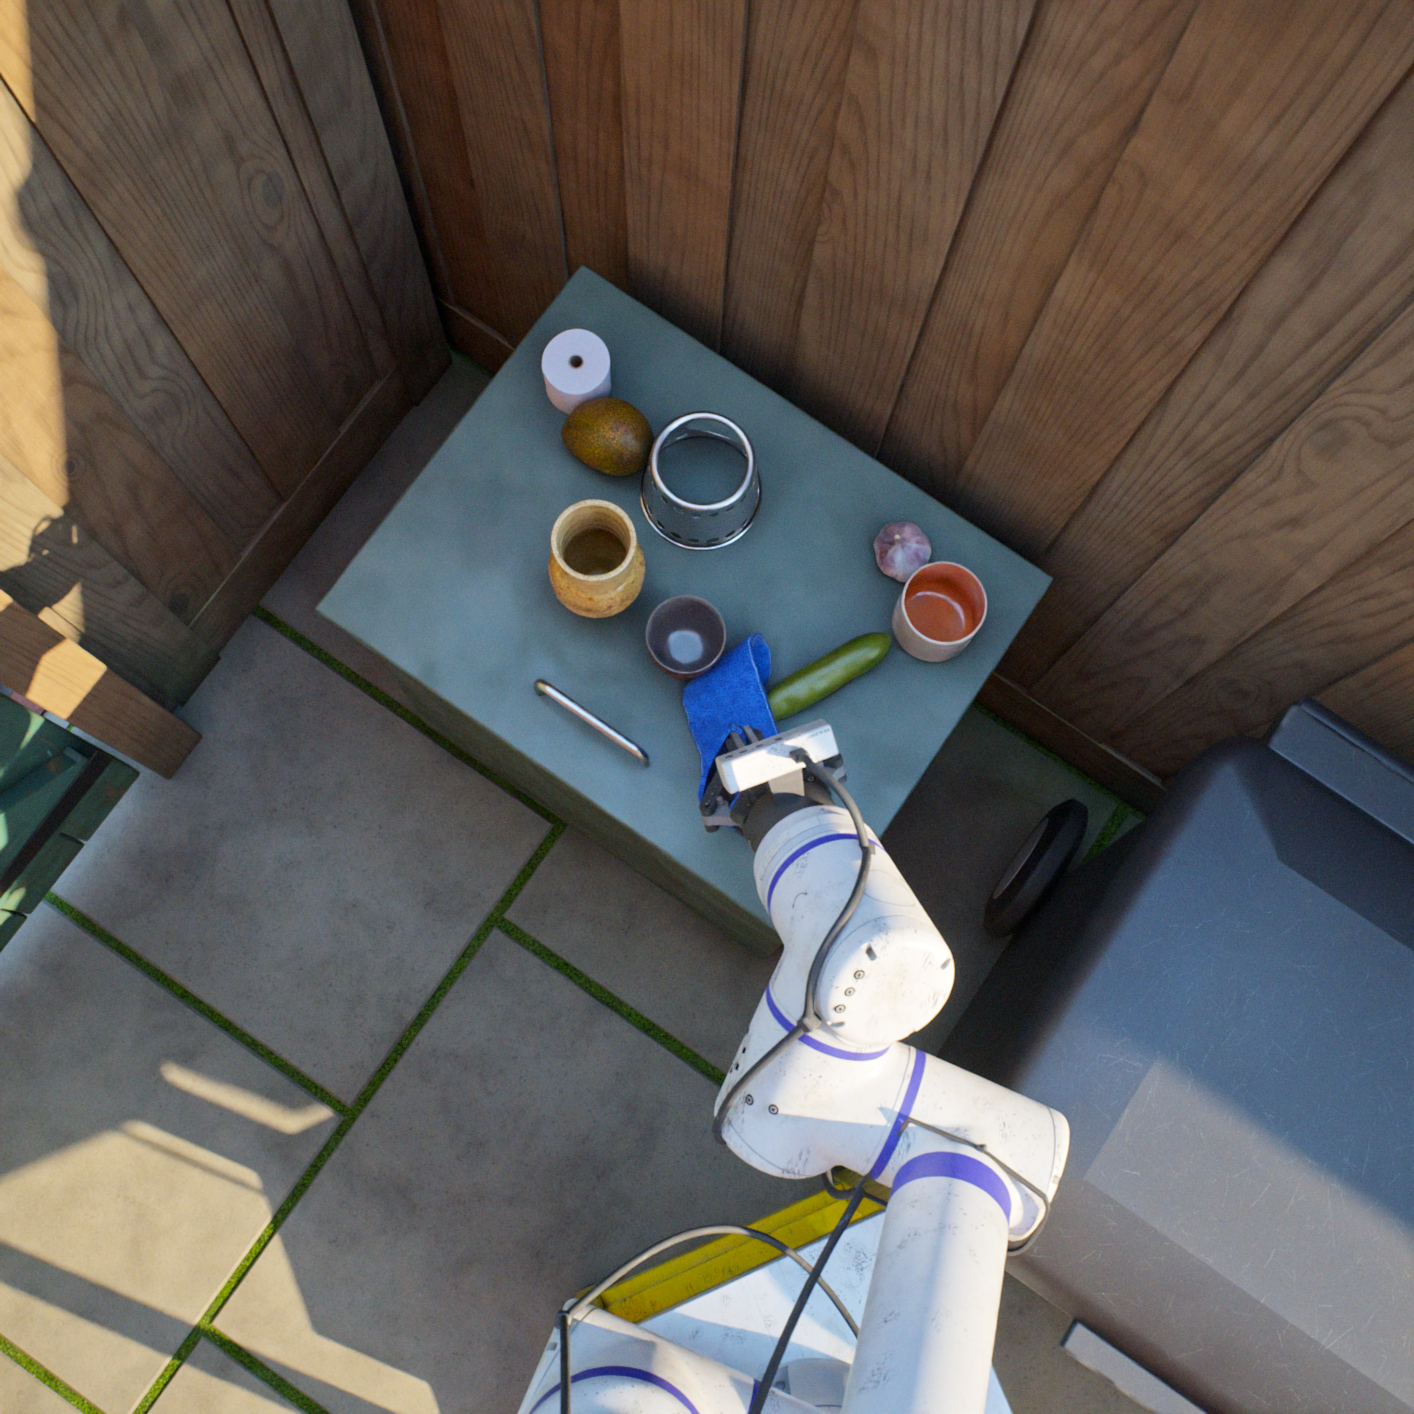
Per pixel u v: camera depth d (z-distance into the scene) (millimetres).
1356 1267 1332
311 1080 2181
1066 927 1725
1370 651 1508
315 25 1554
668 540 1683
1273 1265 1329
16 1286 2109
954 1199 1179
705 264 1647
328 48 1598
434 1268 2138
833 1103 1244
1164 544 1575
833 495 1704
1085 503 1603
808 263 1527
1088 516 1623
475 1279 2137
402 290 2085
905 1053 1275
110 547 1829
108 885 2216
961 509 1782
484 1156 2169
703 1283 2006
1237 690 1764
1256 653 1658
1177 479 1453
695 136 1438
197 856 2230
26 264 1410
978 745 2312
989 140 1195
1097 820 2298
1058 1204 1336
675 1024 2215
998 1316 2157
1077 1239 1333
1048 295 1324
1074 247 1245
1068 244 1247
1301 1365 1318
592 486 1694
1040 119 1139
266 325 1840
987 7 1063
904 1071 1259
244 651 2289
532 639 1659
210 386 1810
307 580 2313
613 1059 2201
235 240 1673
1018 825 2292
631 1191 2168
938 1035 2228
